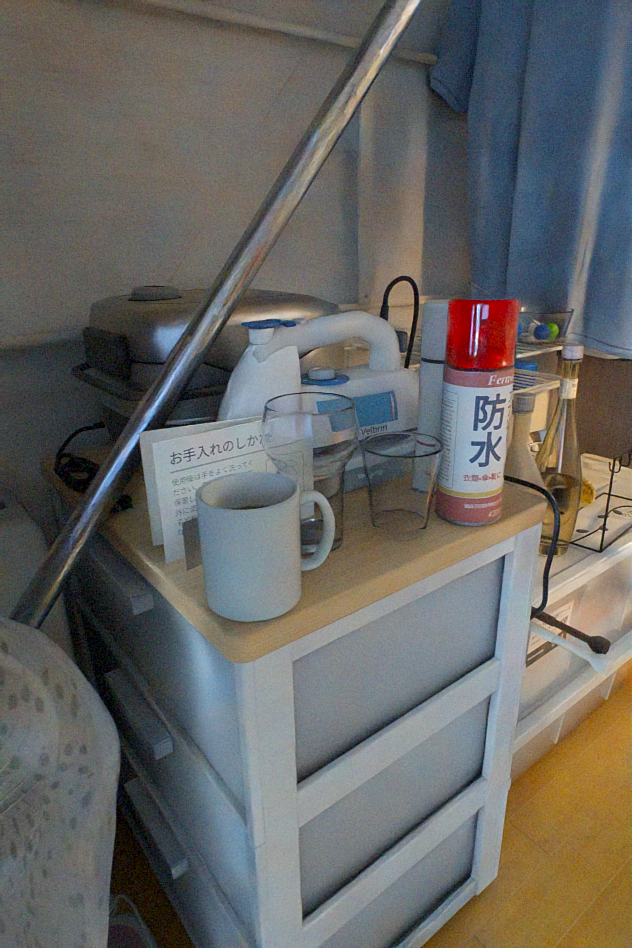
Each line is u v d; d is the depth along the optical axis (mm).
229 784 556
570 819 974
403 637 599
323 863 624
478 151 1060
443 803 752
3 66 738
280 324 626
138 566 570
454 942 808
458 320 540
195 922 783
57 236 825
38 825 445
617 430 1547
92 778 463
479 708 735
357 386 664
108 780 474
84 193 831
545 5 916
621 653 1122
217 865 644
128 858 927
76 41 777
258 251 603
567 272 953
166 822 768
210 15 840
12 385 842
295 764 522
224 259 983
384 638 580
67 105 790
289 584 456
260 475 488
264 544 431
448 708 660
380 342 698
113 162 842
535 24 932
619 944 801
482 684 692
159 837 752
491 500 591
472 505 589
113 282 886
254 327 592
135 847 944
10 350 828
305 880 612
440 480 606
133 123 844
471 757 762
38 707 417
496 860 851
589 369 1568
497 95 1023
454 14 1047
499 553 637
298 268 1073
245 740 479
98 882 485
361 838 655
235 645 441
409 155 1155
